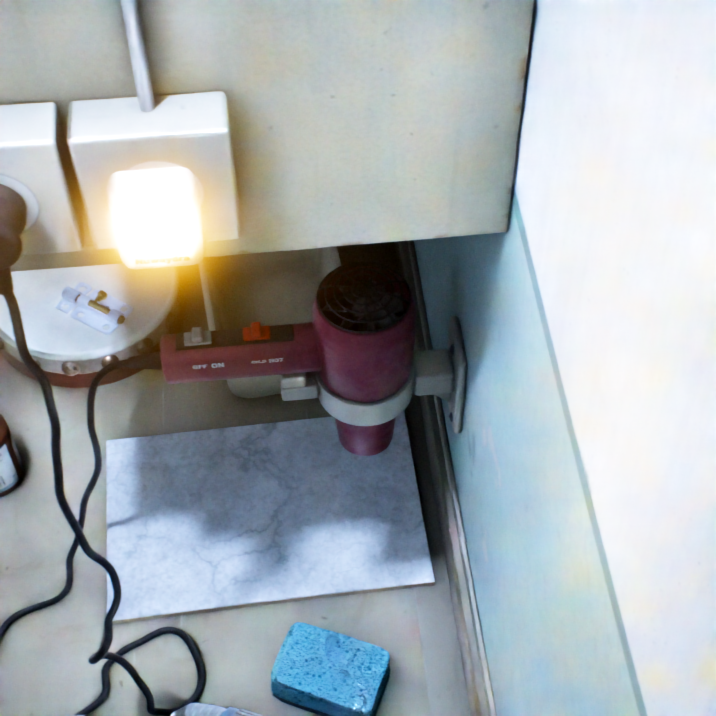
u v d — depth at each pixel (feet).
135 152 2.310
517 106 2.464
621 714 2.122
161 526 4.112
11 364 4.533
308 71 2.349
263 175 2.534
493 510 3.306
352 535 4.085
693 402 1.600
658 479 1.784
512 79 2.412
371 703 3.668
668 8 1.575
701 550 1.624
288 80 2.360
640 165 1.740
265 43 2.292
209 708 3.623
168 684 3.818
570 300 2.224
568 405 2.314
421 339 4.400
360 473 4.224
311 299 4.690
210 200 2.418
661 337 1.710
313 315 3.419
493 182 2.613
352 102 2.415
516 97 2.447
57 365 4.372
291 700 3.747
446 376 3.622
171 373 3.478
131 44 2.230
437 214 2.668
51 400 2.682
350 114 2.436
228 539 4.080
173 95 2.347
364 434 3.730
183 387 4.471
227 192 2.406
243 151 2.481
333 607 3.960
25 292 4.517
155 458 4.267
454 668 3.838
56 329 4.416
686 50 1.521
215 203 2.425
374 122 2.458
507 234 2.759
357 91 2.396
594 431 2.133
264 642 3.893
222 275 4.747
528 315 2.601
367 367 3.411
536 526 2.721
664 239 1.661
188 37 2.267
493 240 2.944
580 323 2.165
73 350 4.360
